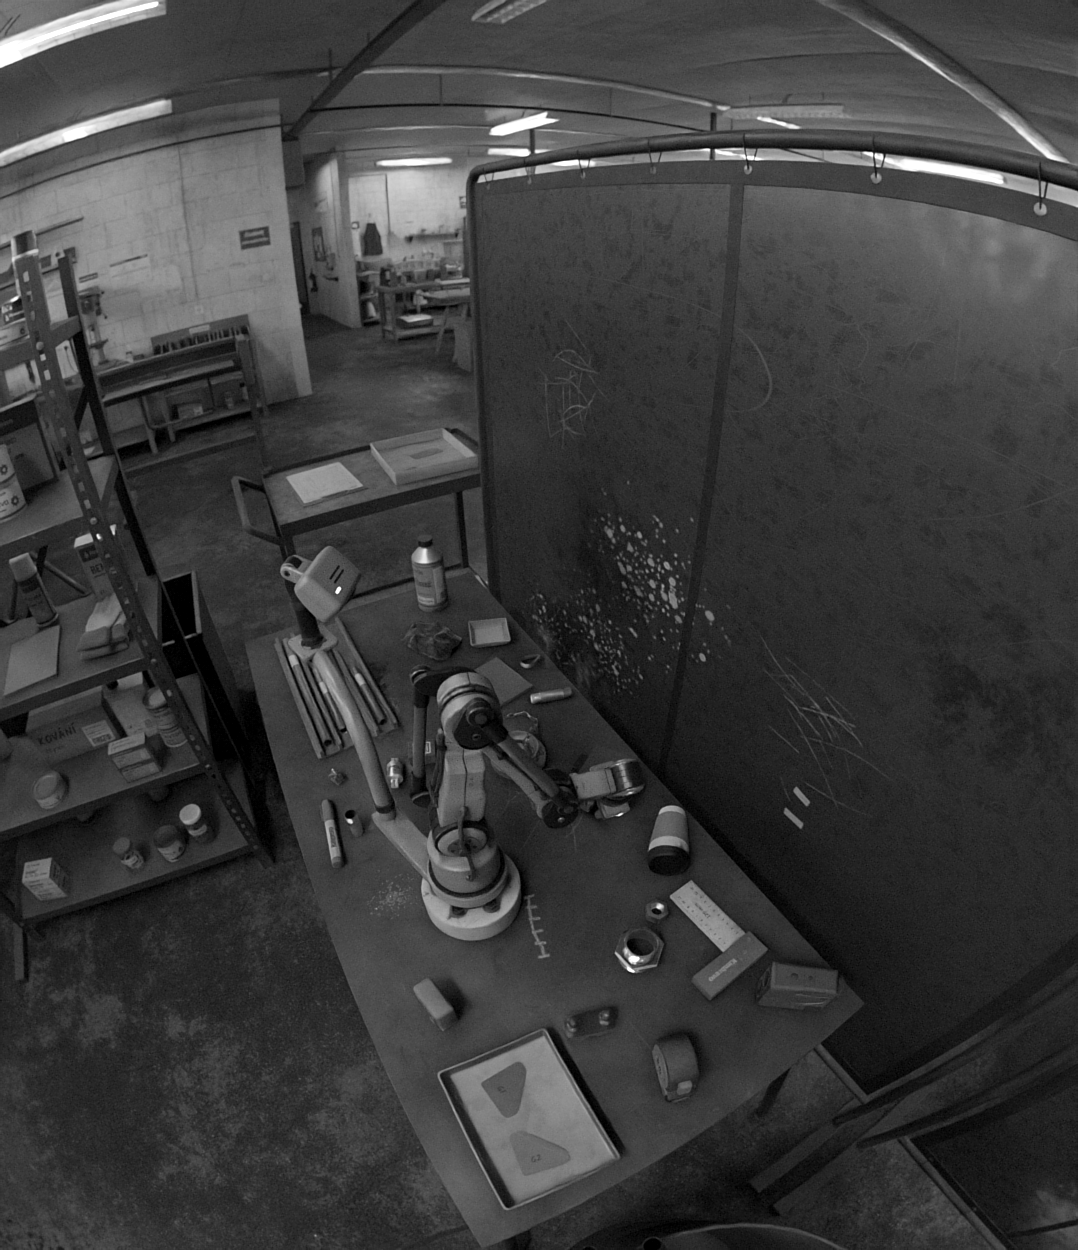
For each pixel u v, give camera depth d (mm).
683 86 4591
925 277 517
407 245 11662
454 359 6878
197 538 3495
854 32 2289
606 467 1197
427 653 1320
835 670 831
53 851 1545
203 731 1509
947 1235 733
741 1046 670
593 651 1502
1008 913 626
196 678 1681
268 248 4984
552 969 777
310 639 863
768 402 786
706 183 716
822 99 4212
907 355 576
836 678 833
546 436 1369
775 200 637
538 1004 735
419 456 2201
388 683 1258
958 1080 1102
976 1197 650
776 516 846
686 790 1307
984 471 543
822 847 953
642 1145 573
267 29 2361
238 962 1471
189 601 2118
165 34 1917
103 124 2726
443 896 773
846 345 643
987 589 581
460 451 2226
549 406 1313
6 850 1653
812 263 635
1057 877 551
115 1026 1243
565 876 900
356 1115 1158
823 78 3487
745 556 931
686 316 860
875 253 556
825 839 941
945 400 556
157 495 4097
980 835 657
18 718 1440
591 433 1203
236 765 1894
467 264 8406
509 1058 670
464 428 4885
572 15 2743
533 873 905
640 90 4903
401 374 6513
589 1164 554
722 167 679
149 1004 1322
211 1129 1066
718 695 1105
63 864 1513
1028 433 483
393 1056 669
